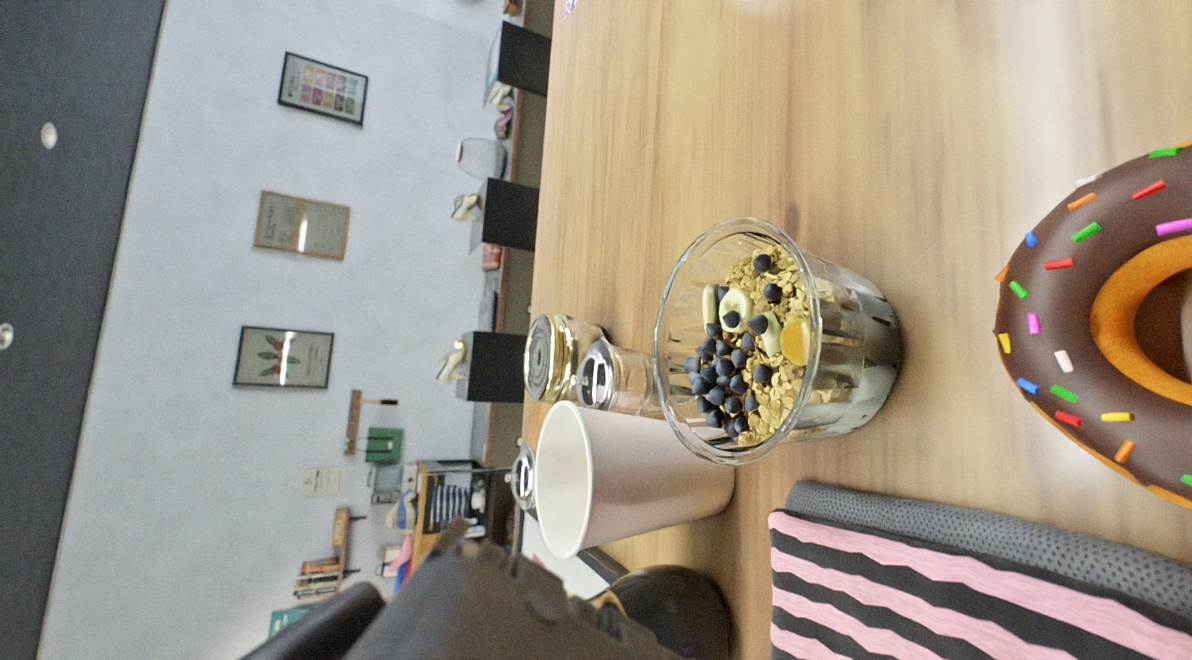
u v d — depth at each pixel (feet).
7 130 5.730
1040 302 0.493
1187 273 0.492
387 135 10.741
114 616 8.017
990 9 0.685
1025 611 0.497
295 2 10.133
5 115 5.673
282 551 9.154
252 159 9.518
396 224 10.654
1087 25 0.586
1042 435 0.582
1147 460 0.419
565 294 2.066
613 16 1.925
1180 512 0.479
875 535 0.663
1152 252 0.444
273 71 9.828
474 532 9.665
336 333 9.914
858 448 0.792
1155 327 0.508
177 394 8.656
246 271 9.302
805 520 0.763
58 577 7.761
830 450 0.838
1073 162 0.584
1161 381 0.442
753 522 0.977
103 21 7.302
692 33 1.385
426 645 0.175
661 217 1.428
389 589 9.927
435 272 10.947
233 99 9.465
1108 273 0.458
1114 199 0.446
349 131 10.386
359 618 0.299
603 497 0.848
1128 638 0.430
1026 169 0.626
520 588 0.242
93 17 7.056
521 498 1.594
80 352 7.747
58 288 7.012
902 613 0.613
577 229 2.023
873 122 0.832
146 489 8.347
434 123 11.252
